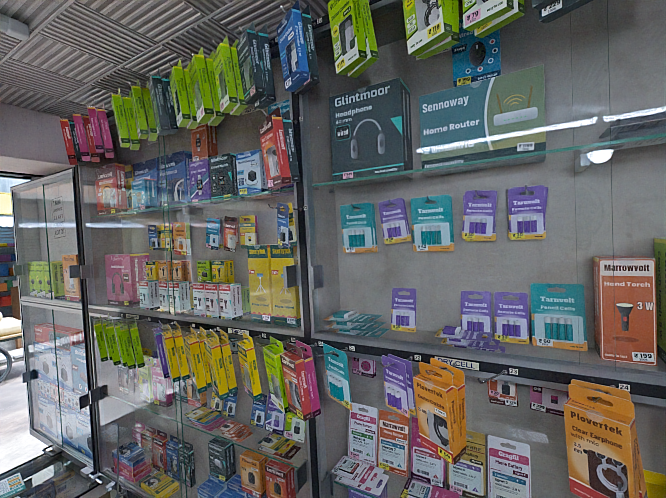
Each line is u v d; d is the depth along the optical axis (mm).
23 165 1371
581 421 446
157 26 843
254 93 697
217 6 782
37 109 1295
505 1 460
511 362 542
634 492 413
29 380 1586
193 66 778
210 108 779
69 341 1386
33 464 1417
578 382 481
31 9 758
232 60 739
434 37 513
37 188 1562
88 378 1267
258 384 777
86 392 1363
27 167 1407
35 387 1627
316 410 693
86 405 1301
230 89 734
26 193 1618
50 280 1430
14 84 1095
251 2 774
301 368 671
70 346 1418
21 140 1274
